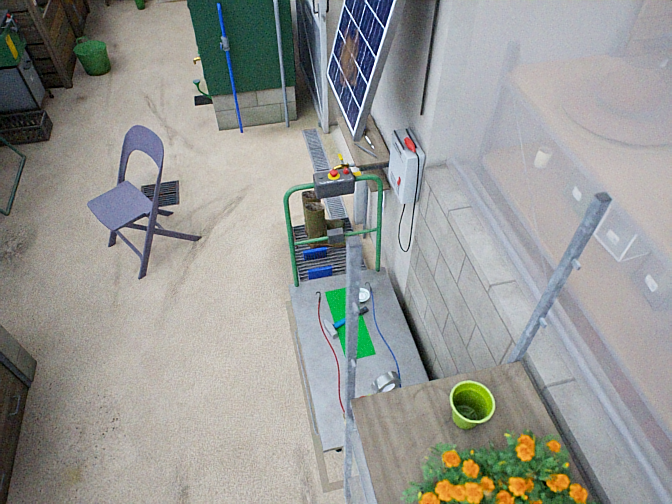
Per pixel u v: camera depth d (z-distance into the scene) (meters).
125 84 4.940
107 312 3.112
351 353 1.230
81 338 2.986
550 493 1.144
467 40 1.766
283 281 3.276
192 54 5.354
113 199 3.147
